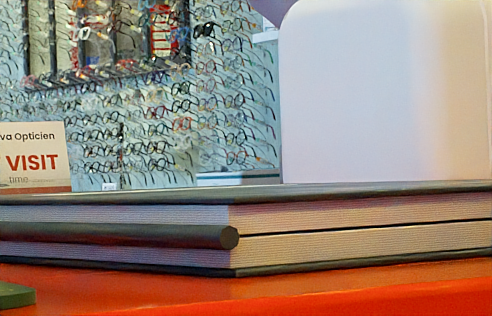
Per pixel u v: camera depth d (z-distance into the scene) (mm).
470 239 398
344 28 646
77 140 6149
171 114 5611
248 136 4922
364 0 635
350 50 643
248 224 355
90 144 6105
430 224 390
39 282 359
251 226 356
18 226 433
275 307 294
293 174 681
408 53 611
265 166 5062
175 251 372
